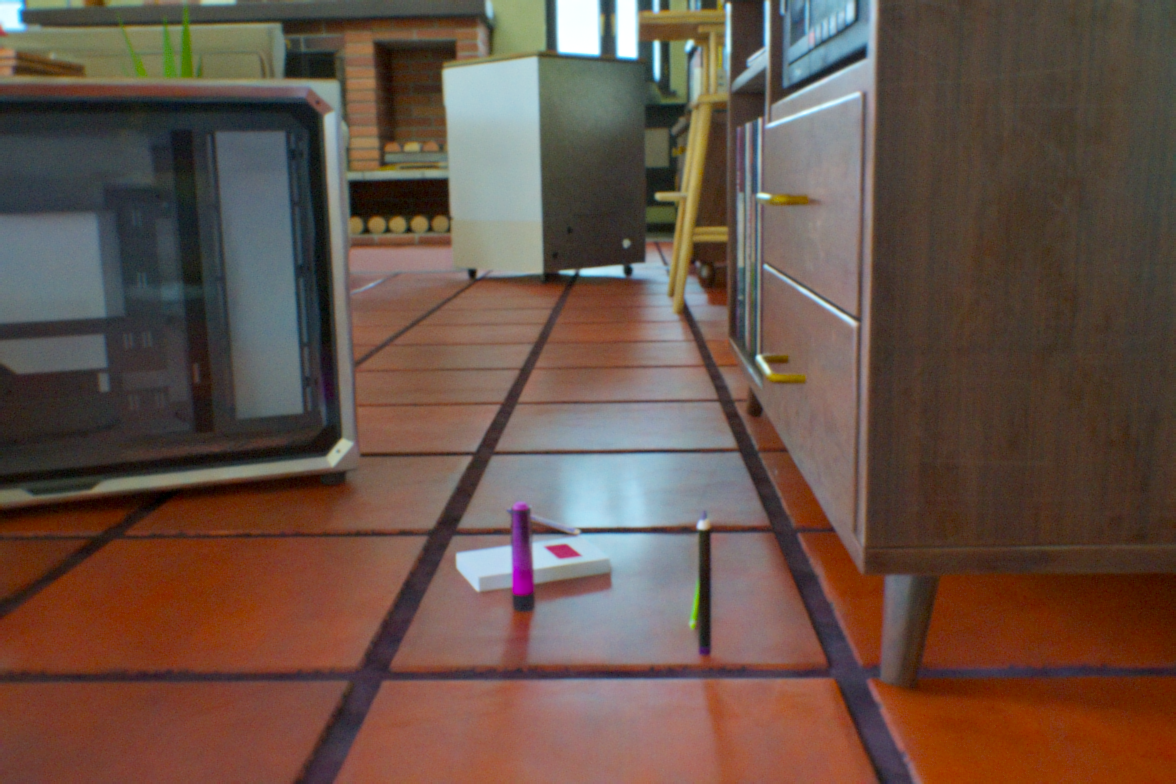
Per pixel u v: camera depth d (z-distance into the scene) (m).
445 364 2.380
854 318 0.808
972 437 0.770
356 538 1.230
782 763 0.743
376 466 1.539
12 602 1.070
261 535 1.259
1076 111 0.731
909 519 0.781
